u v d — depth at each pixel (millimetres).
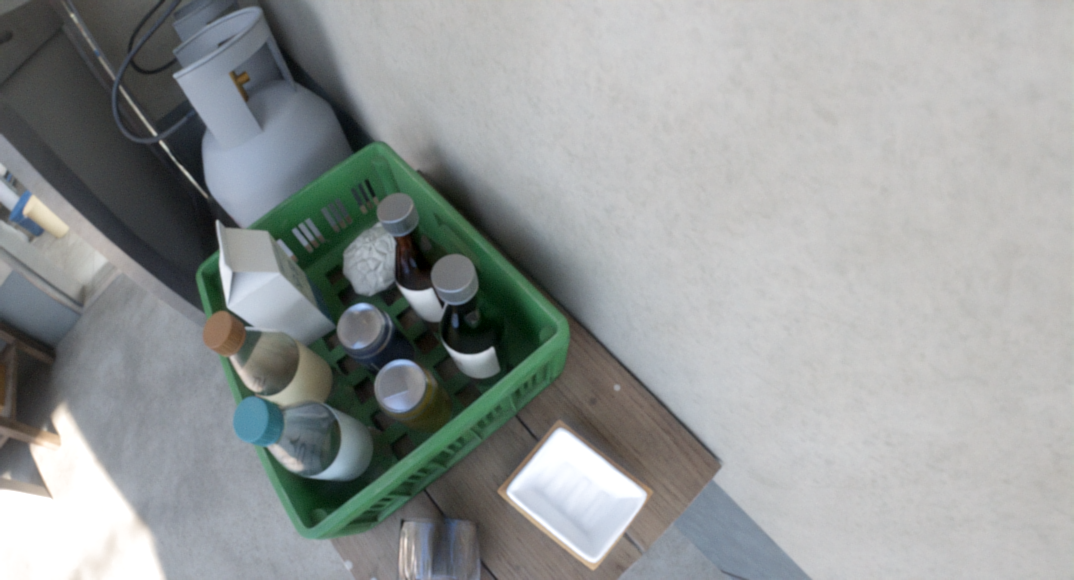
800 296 191
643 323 364
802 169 150
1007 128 60
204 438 892
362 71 574
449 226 436
